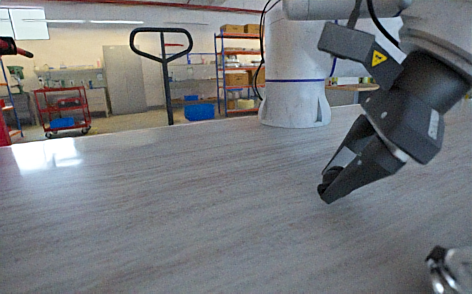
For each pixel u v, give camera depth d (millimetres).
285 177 293
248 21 7311
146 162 360
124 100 5908
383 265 150
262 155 375
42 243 180
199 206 234
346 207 222
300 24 498
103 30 5663
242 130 543
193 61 6872
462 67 143
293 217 211
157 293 137
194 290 139
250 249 173
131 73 5828
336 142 428
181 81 6236
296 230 192
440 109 167
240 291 138
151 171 325
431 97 164
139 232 195
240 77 5090
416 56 171
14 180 302
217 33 6977
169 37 6410
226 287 141
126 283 144
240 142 450
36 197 255
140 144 459
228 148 416
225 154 386
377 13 251
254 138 474
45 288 138
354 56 179
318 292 134
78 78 5641
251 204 235
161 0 6080
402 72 178
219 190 266
